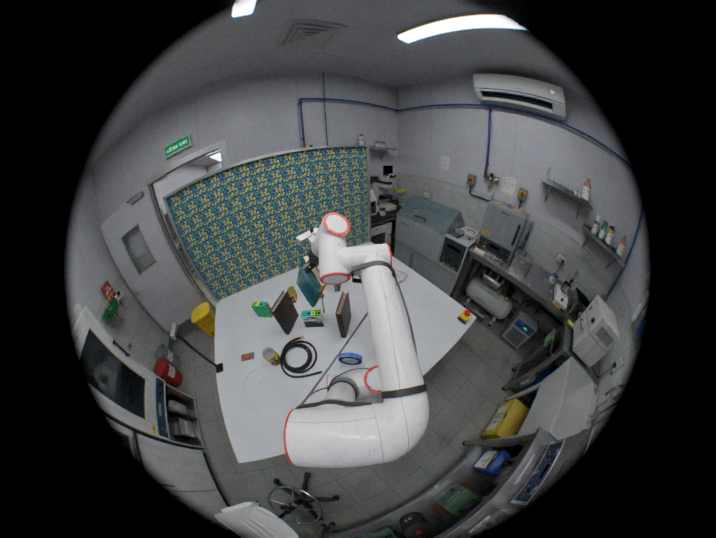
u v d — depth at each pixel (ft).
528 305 4.045
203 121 2.371
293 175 3.463
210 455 1.372
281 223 3.945
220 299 3.819
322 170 3.779
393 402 0.674
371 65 3.004
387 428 0.528
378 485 1.659
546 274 3.291
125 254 1.889
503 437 1.537
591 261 1.578
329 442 0.475
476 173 4.722
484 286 5.280
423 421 0.563
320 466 0.402
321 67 2.952
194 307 5.058
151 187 2.210
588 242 1.605
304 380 2.348
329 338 3.035
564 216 2.303
